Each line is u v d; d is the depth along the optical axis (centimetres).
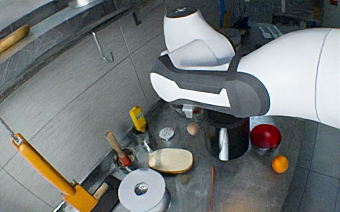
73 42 36.1
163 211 58.4
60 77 55.5
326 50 14.5
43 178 56.8
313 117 18.3
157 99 94.4
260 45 88.4
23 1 39.2
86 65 62.0
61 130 59.8
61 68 55.0
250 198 56.2
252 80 20.4
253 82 20.3
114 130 79.4
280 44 19.5
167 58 35.0
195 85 27.8
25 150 30.0
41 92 51.5
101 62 66.5
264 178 59.9
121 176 73.7
